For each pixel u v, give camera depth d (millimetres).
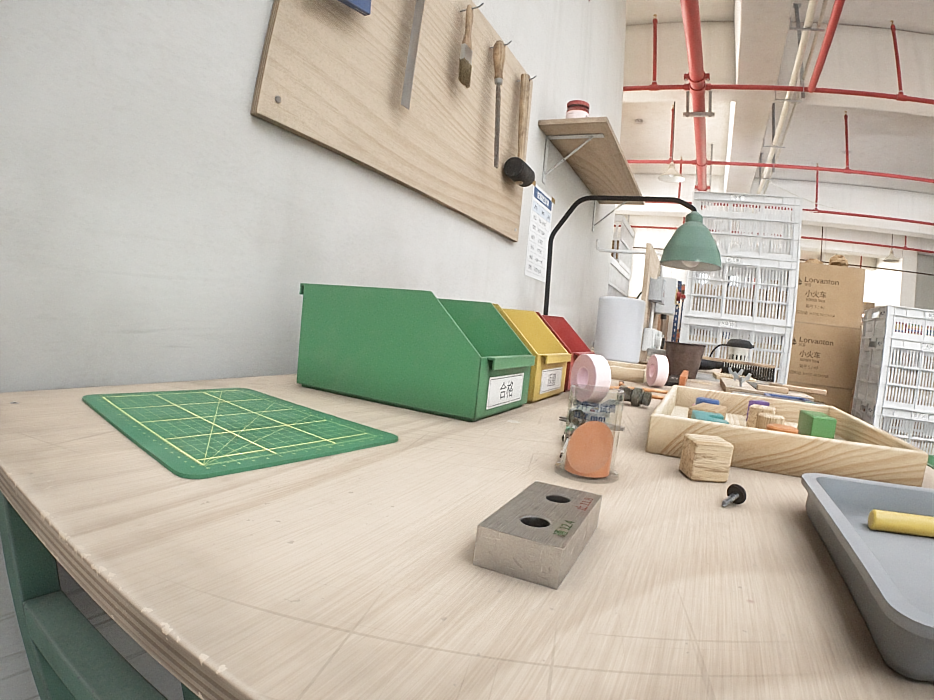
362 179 782
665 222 9190
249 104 560
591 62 1958
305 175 669
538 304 1653
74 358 415
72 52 351
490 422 484
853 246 7798
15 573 296
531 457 366
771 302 2362
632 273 9508
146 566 149
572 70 1724
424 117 888
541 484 248
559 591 174
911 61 2940
